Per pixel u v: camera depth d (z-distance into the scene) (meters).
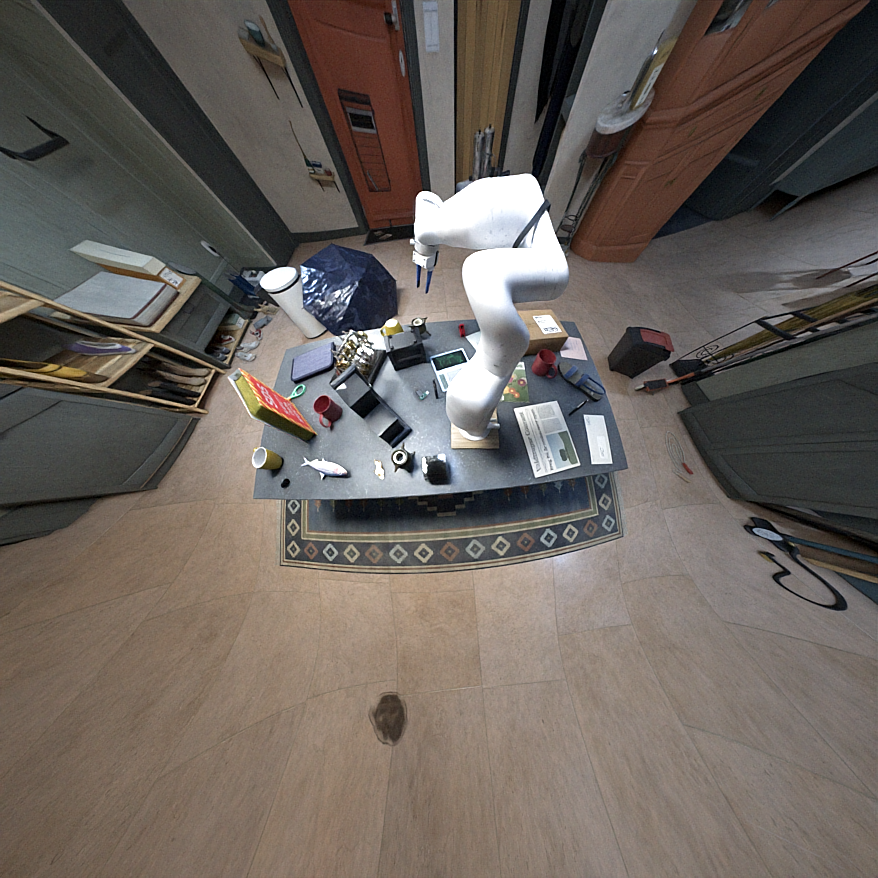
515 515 1.401
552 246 0.225
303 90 2.019
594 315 2.065
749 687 1.077
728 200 2.664
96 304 1.458
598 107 1.845
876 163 2.479
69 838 1.022
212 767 1.015
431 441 0.774
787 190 2.553
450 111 2.062
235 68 2.033
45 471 1.257
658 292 2.290
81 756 1.076
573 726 0.994
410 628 1.157
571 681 1.038
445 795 0.945
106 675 1.145
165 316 1.536
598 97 1.818
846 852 0.991
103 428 1.350
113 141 1.883
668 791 0.973
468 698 1.018
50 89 1.806
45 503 1.376
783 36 1.715
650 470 1.473
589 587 1.211
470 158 2.908
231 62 2.023
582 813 0.944
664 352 1.322
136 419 1.425
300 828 0.953
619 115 1.740
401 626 1.160
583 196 2.196
